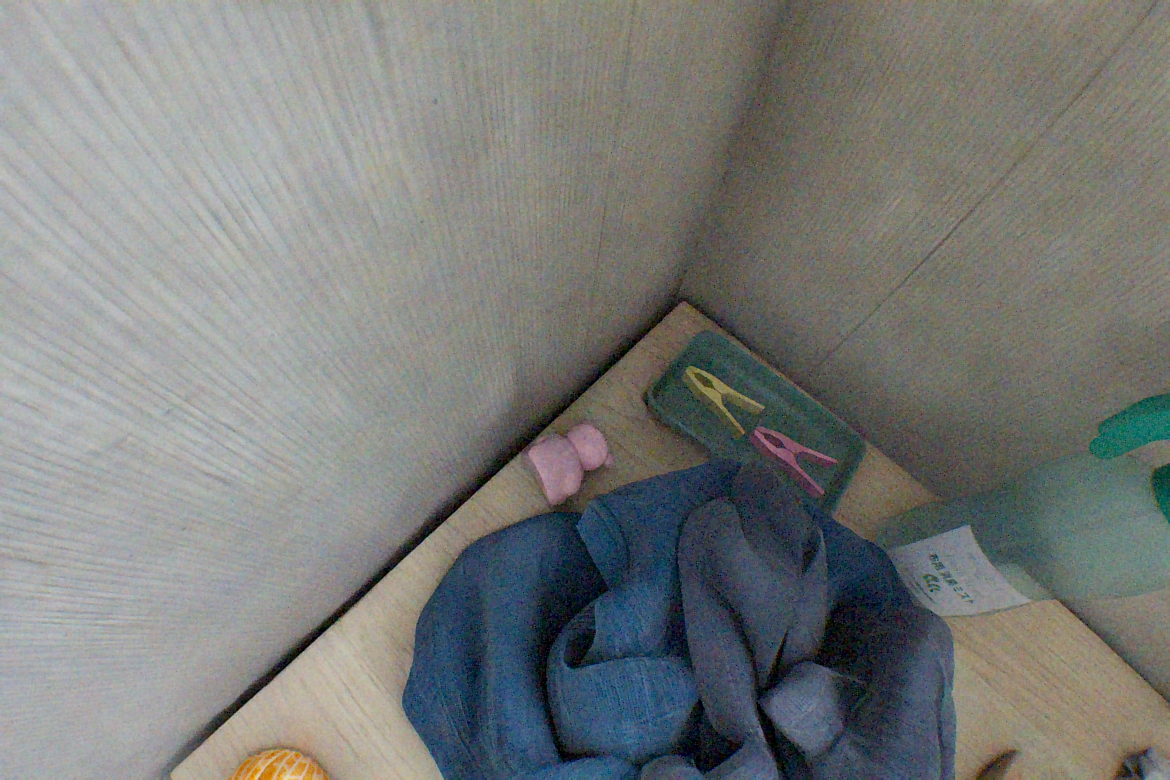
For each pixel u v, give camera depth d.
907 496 0.308
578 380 0.345
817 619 0.192
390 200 0.113
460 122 0.112
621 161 0.182
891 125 0.196
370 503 0.218
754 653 0.177
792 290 0.306
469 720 0.199
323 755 0.227
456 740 0.202
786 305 0.318
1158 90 0.117
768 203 0.275
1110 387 0.188
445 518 0.325
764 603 0.174
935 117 0.180
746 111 0.242
